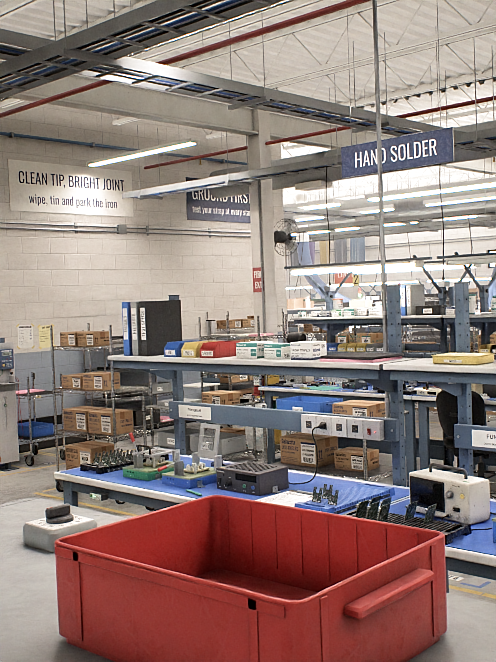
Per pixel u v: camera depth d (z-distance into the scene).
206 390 12.891
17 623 0.807
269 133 10.407
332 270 8.616
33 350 10.726
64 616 0.747
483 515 3.238
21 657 0.729
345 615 0.617
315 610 0.592
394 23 9.073
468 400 3.694
